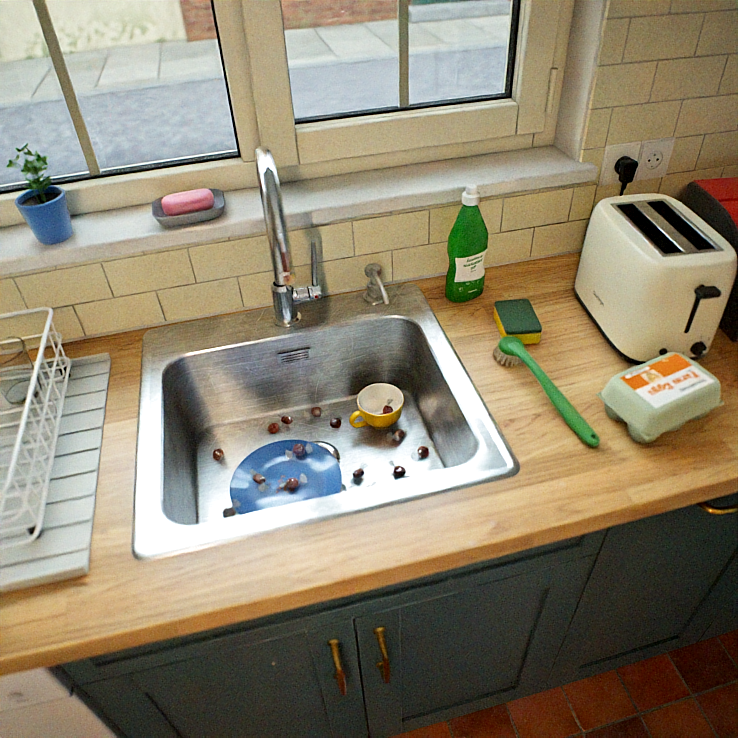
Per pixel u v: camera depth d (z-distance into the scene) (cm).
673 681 146.4
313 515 79.9
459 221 105.7
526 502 80.4
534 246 124.4
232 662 88.4
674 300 90.3
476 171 113.0
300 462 108.8
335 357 115.3
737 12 102.2
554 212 120.2
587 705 143.5
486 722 141.9
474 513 79.5
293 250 111.6
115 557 76.7
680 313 91.9
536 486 82.3
